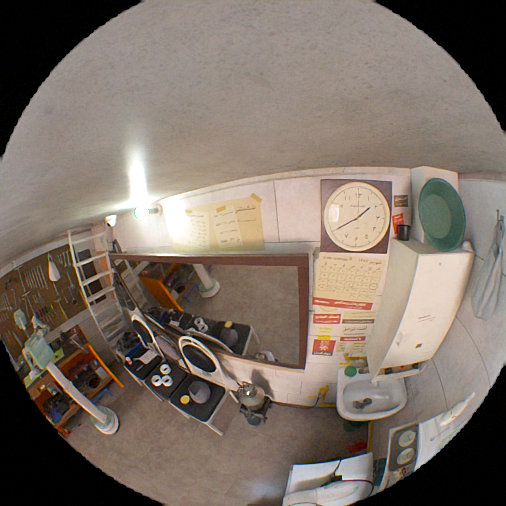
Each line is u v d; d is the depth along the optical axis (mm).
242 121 198
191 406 889
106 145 143
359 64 67
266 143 303
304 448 696
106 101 68
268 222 755
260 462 598
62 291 1066
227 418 1095
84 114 63
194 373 1278
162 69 66
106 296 1769
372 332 721
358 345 784
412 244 459
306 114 185
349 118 183
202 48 56
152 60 51
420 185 418
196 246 935
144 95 90
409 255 432
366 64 63
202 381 1092
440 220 376
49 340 669
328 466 264
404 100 95
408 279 431
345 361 848
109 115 90
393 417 464
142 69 55
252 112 175
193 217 882
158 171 355
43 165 70
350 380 751
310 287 781
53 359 507
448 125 87
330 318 793
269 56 75
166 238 1014
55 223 400
